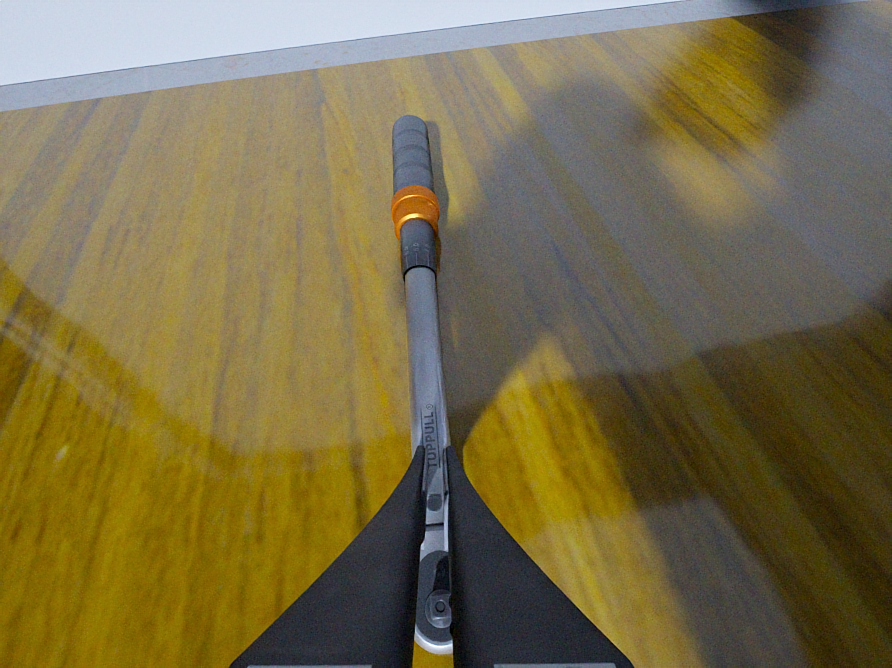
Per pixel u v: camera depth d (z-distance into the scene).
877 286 0.241
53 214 0.303
